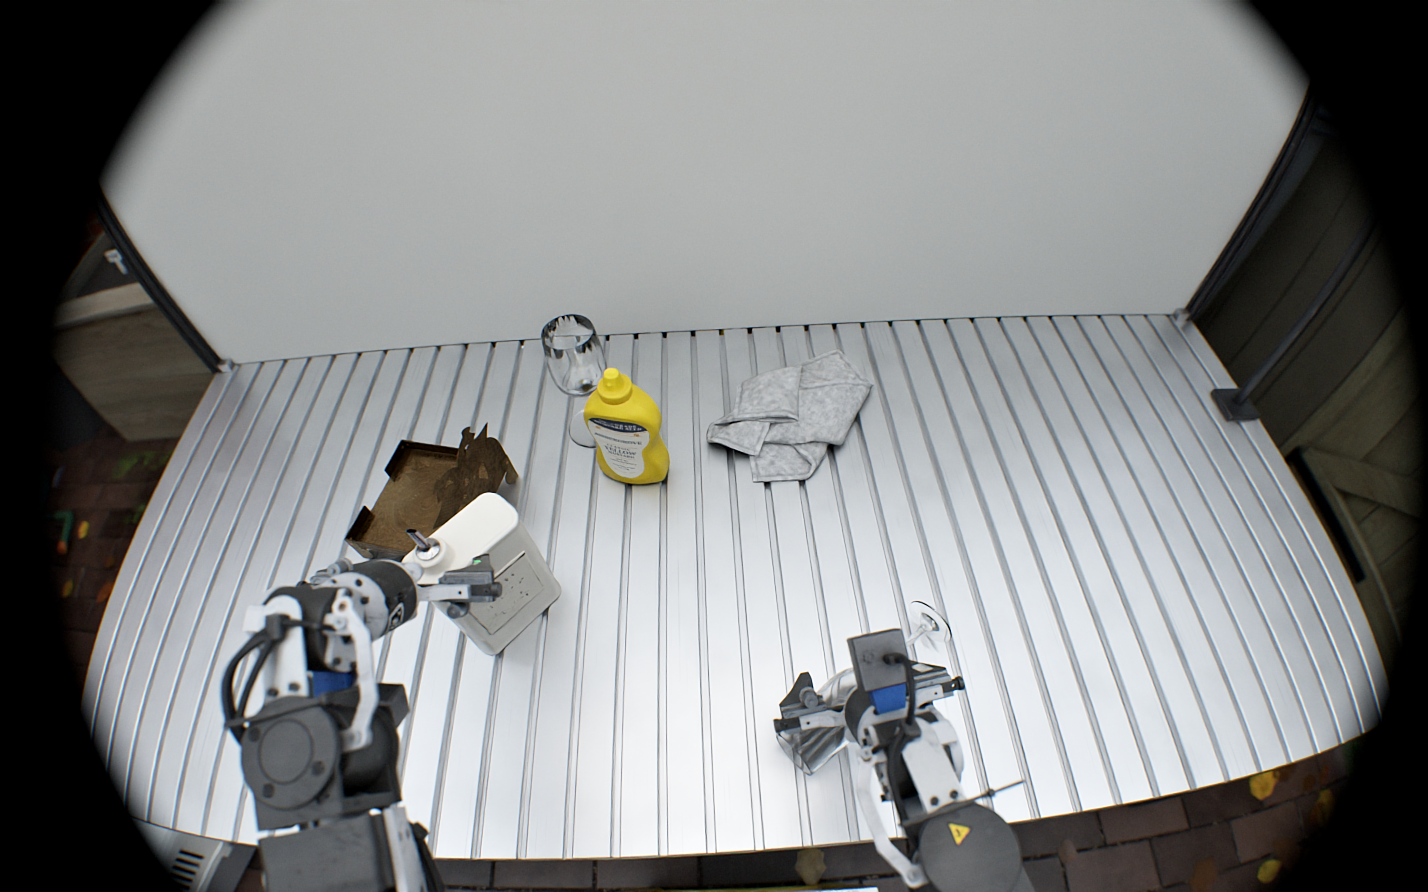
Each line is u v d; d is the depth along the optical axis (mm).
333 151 705
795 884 1121
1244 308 1537
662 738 643
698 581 750
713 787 604
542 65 653
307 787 301
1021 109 721
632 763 618
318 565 753
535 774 611
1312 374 1325
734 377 936
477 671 675
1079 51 659
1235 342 1582
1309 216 1271
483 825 581
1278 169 762
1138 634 692
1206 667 658
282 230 786
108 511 1632
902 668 463
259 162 701
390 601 426
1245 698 633
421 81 651
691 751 624
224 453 864
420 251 840
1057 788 592
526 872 1132
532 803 594
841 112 721
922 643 688
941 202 830
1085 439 867
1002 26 638
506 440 869
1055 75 685
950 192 818
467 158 735
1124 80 686
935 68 679
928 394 911
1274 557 738
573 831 580
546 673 673
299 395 931
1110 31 637
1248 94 686
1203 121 726
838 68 677
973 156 774
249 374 963
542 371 951
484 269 875
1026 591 723
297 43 593
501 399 916
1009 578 740
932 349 967
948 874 342
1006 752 616
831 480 822
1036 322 1005
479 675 672
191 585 733
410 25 599
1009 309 1000
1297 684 637
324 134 686
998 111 723
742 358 960
